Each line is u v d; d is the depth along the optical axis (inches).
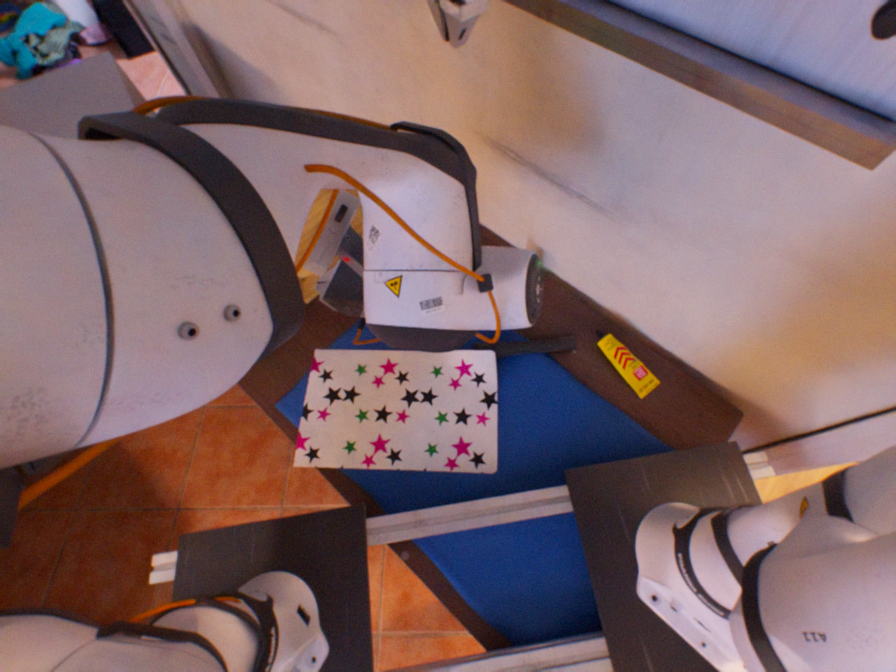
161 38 63.97
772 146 17.81
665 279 27.50
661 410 30.29
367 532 26.29
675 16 16.64
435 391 31.28
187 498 57.22
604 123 22.50
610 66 20.12
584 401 30.69
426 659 48.95
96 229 4.80
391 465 29.11
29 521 56.59
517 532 27.19
